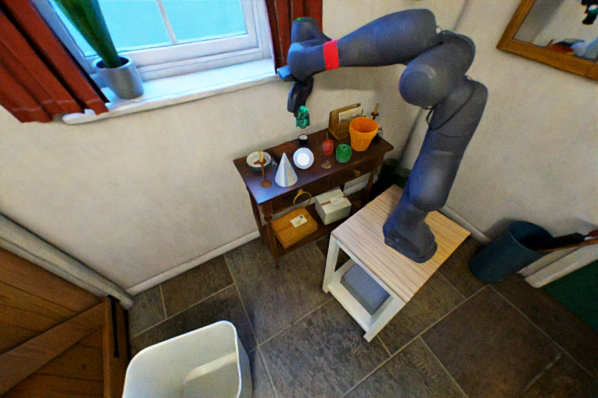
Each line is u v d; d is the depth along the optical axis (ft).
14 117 2.659
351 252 3.372
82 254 4.114
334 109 4.670
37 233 3.552
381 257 3.293
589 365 4.608
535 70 4.158
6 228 3.133
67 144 3.012
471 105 1.943
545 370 4.554
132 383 3.145
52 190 3.270
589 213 4.277
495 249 4.932
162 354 3.542
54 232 3.652
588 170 4.084
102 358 3.962
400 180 5.932
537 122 4.372
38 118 2.551
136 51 3.171
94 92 2.554
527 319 5.066
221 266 5.704
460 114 1.995
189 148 3.741
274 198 3.616
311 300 5.212
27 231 3.411
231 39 3.553
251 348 4.678
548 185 4.580
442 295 5.311
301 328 4.879
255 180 3.812
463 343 4.766
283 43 3.118
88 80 2.601
